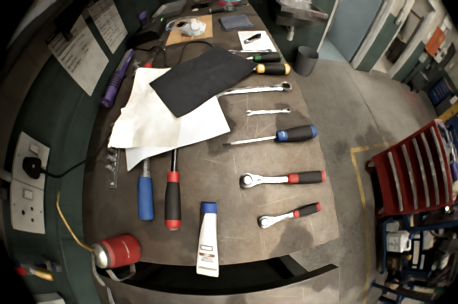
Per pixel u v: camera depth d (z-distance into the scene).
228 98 0.414
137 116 0.376
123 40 0.516
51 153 0.205
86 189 0.315
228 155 0.356
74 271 0.161
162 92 0.399
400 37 1.493
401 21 0.704
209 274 0.255
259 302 0.232
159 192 0.323
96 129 0.388
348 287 0.821
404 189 0.728
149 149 0.333
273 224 0.301
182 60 0.484
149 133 0.349
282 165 0.347
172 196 0.292
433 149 0.446
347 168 1.253
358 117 1.467
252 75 0.448
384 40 1.143
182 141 0.353
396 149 0.826
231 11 0.664
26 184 0.092
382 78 1.819
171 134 0.354
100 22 0.311
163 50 0.498
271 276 0.447
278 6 0.843
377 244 0.952
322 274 0.250
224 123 0.385
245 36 0.540
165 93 0.399
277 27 1.278
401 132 1.417
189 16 0.652
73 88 0.279
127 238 0.256
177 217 0.280
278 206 0.314
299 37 1.392
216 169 0.344
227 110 0.400
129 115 0.378
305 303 0.222
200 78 0.421
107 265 0.164
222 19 0.578
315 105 1.503
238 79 0.425
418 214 0.783
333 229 0.289
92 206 0.299
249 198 0.321
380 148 1.327
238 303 0.232
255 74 0.450
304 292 0.235
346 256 0.956
